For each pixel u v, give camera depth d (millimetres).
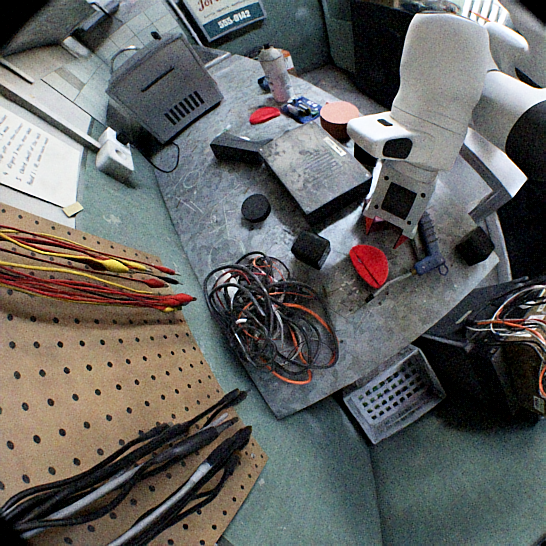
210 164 525
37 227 129
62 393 95
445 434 542
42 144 152
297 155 384
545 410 200
